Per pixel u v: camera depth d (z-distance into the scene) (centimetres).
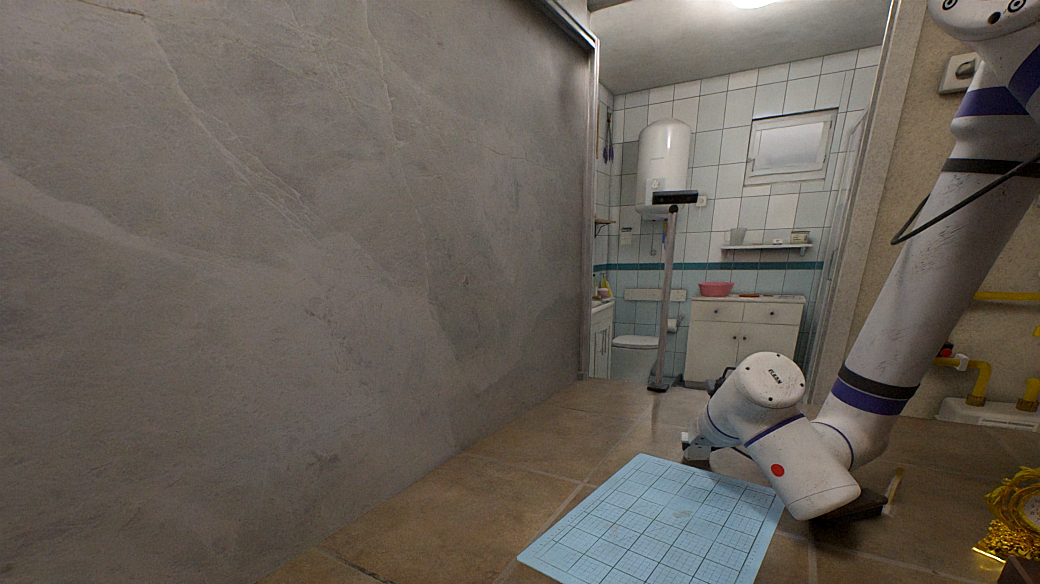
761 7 237.5
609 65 307.8
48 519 43.6
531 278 118.2
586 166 134.5
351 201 67.4
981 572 61.5
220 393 55.5
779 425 65.9
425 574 64.1
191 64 47.8
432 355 88.8
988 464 90.7
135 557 50.4
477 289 98.3
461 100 84.6
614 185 392.2
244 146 53.5
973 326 131.5
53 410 42.7
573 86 121.7
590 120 129.7
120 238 45.0
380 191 71.7
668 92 350.8
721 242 366.9
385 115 70.3
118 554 49.0
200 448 54.5
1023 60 38.6
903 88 121.8
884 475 87.5
